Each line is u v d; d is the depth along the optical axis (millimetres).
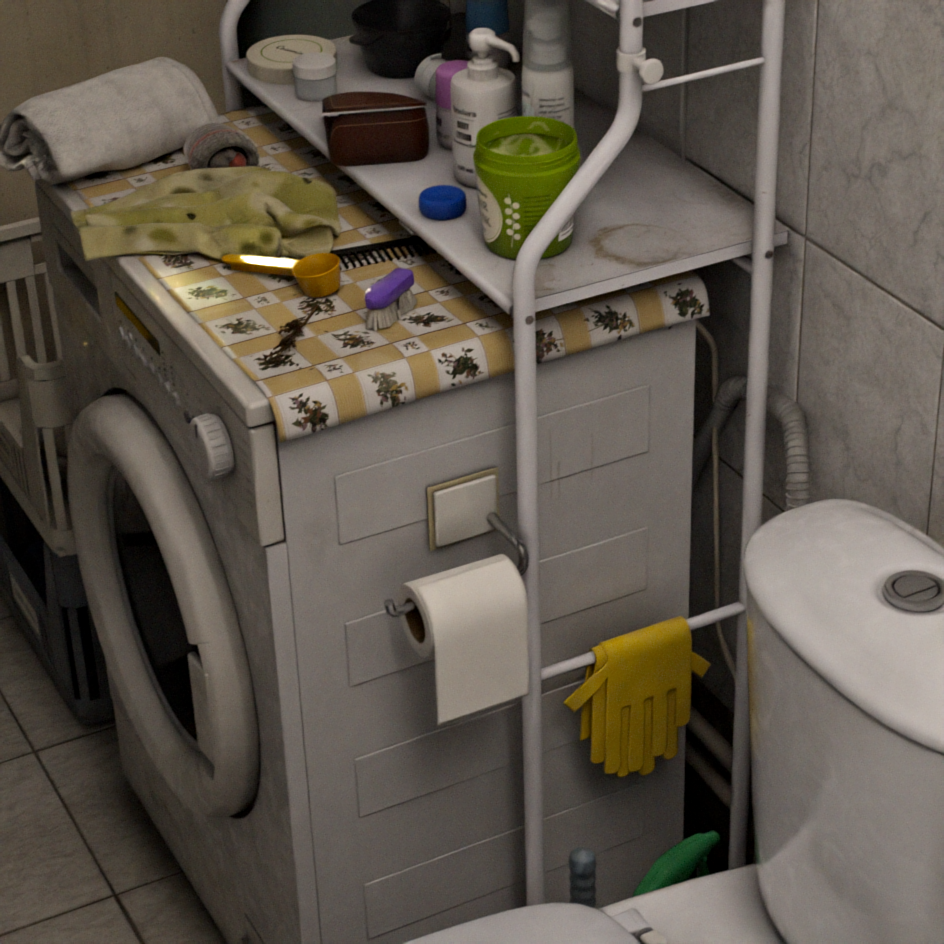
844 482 2128
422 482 2072
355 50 2491
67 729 2948
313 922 2270
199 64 3090
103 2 2985
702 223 2102
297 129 2330
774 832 1957
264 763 2222
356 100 2210
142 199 2255
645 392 2146
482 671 2066
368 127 2210
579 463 2149
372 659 2143
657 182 2180
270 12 3177
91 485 2444
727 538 2365
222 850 2471
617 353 2110
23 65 2974
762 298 2084
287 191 2228
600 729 2248
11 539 3227
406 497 2072
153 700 2491
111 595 2520
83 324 2384
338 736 2171
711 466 2354
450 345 2021
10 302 3051
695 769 2527
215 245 2174
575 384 2104
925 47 1839
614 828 2410
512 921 2014
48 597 2894
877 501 2085
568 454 2138
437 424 2051
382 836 2259
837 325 2066
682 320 2108
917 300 1942
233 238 2163
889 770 1752
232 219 2202
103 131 2309
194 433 2030
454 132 2164
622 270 2027
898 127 1901
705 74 1944
